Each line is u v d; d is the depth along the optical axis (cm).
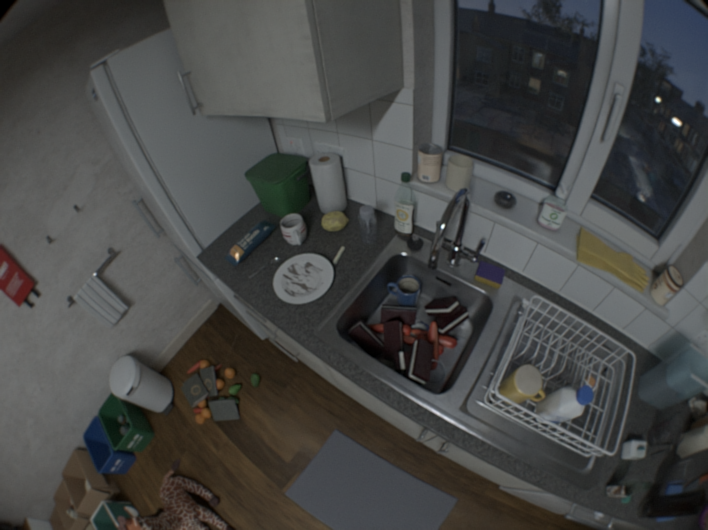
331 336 78.1
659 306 48.6
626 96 32.1
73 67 43.8
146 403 134.5
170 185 81.8
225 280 94.3
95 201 91.3
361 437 139.6
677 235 41.2
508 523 98.2
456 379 67.7
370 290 90.8
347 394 139.5
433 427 61.3
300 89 45.6
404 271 99.6
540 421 54.4
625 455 42.4
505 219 72.0
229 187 104.8
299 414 149.6
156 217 116.8
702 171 25.5
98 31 41.8
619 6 15.3
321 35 35.4
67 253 86.2
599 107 41.0
